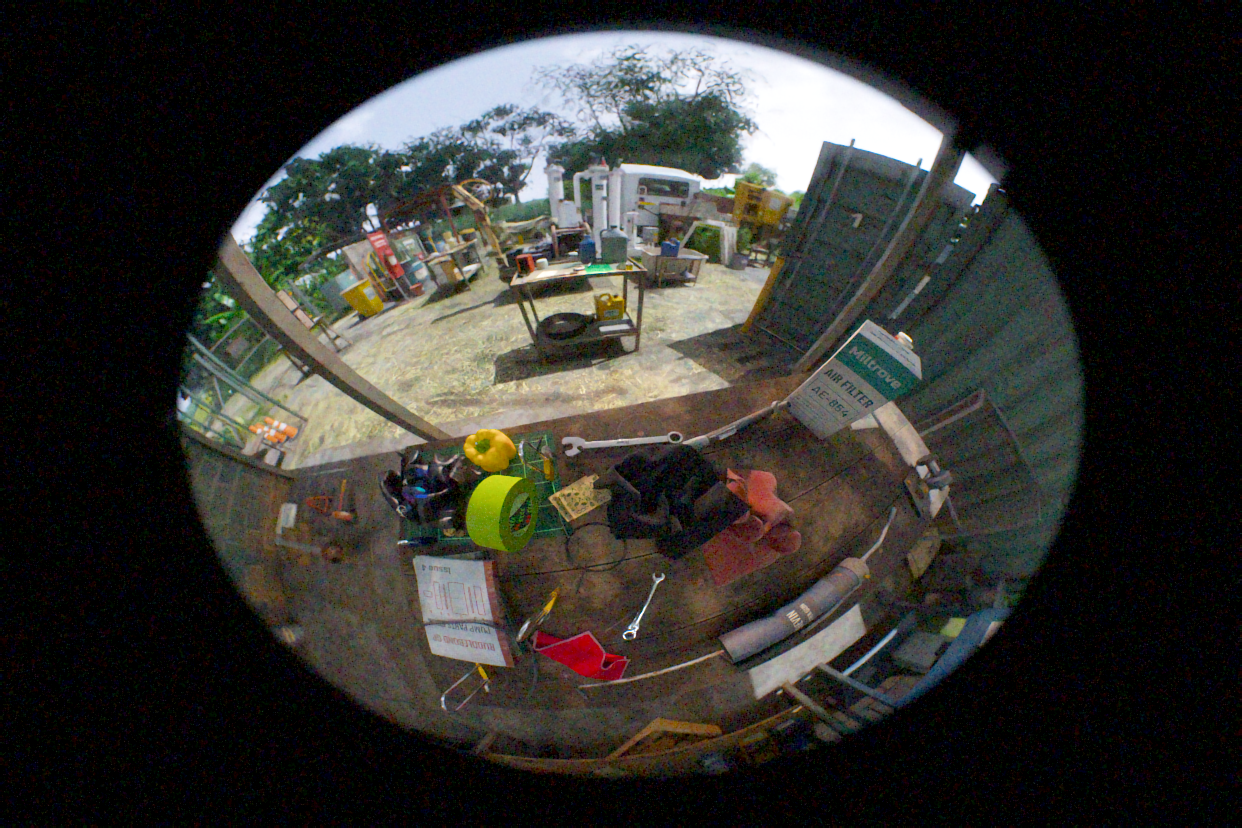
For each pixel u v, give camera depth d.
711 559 0.286
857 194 0.605
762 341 2.069
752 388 0.521
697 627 0.210
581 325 1.725
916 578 0.529
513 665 0.128
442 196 2.637
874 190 0.494
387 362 1.782
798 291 1.631
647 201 4.033
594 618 0.221
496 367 1.704
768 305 1.996
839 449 0.414
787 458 0.403
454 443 0.397
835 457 0.401
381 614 0.431
